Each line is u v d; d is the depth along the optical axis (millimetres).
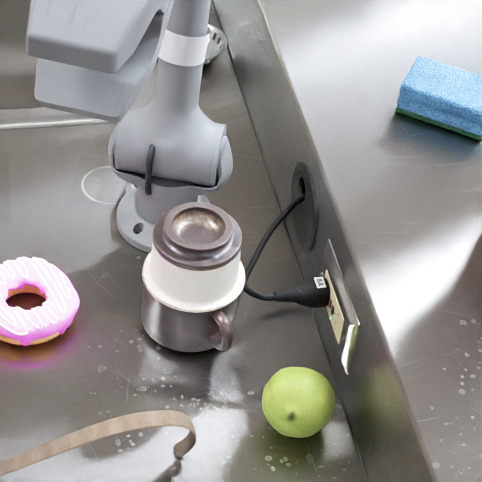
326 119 1373
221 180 1371
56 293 1311
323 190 1308
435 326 1171
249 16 1571
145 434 1236
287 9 1515
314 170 1335
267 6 1516
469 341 1161
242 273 1303
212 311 1274
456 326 1173
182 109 1337
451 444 1075
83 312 1342
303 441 1248
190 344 1300
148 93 1613
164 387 1281
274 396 1215
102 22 852
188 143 1347
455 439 1079
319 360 1326
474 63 1474
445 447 1072
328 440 1252
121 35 849
